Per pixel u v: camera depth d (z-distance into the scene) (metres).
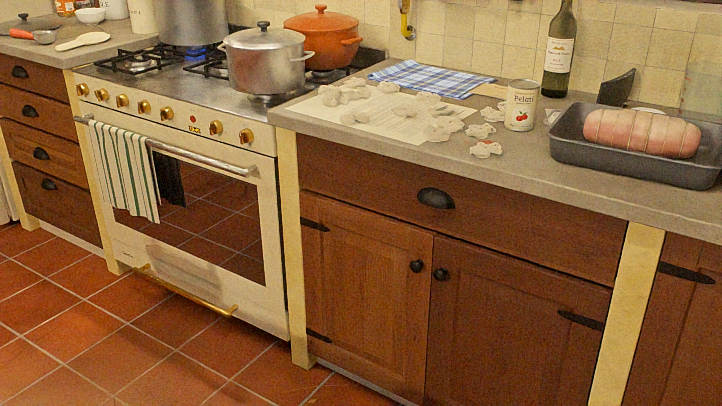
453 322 1.646
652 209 1.203
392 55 2.125
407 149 1.470
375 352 1.865
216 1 2.256
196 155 1.866
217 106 1.833
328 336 1.970
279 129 1.723
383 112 1.663
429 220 1.554
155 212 2.098
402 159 1.490
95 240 2.565
